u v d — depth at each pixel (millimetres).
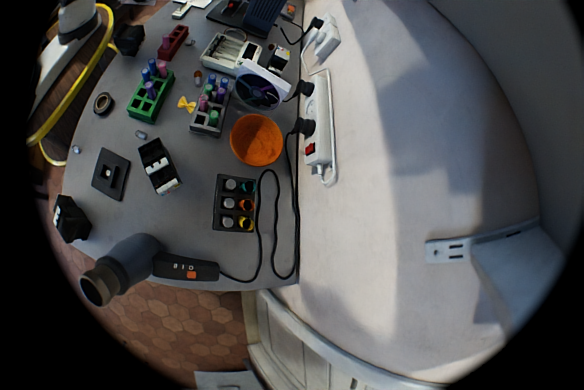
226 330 505
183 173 267
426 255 125
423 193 167
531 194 56
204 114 311
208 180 294
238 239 278
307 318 238
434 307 88
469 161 128
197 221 248
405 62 229
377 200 221
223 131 352
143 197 197
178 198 243
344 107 341
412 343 70
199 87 350
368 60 307
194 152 296
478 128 125
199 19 410
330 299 218
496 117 107
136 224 165
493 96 111
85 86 207
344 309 185
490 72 114
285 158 420
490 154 108
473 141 128
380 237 196
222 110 339
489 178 104
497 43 60
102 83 176
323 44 419
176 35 329
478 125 126
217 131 316
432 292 102
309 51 592
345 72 365
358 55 337
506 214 75
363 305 164
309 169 398
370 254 198
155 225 192
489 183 102
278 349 392
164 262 135
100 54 166
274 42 571
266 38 542
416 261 140
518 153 79
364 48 324
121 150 191
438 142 166
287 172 408
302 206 384
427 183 166
